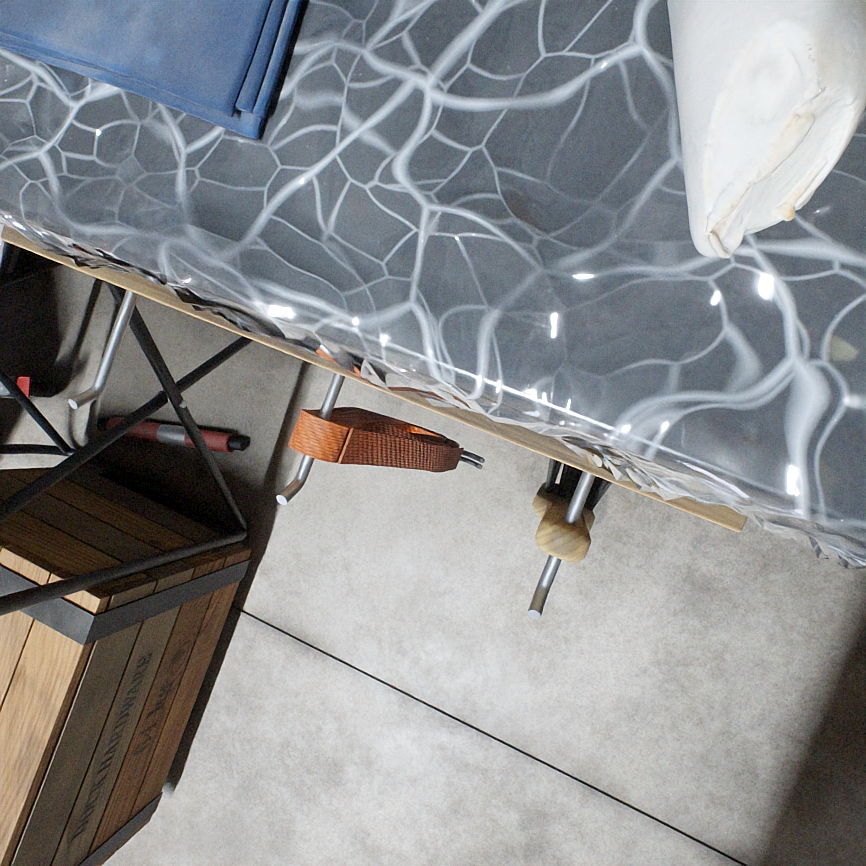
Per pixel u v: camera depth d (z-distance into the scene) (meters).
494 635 1.096
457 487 1.118
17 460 1.320
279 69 0.194
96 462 1.250
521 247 0.181
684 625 1.030
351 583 1.154
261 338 0.335
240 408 1.213
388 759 1.129
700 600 1.027
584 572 1.067
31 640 0.779
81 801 0.898
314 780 1.157
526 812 1.075
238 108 0.194
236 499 1.209
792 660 0.995
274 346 0.334
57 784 0.824
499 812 1.084
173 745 1.126
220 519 1.173
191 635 1.029
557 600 1.075
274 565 1.188
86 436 1.286
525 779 1.077
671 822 1.025
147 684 0.950
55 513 0.953
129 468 1.262
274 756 1.176
